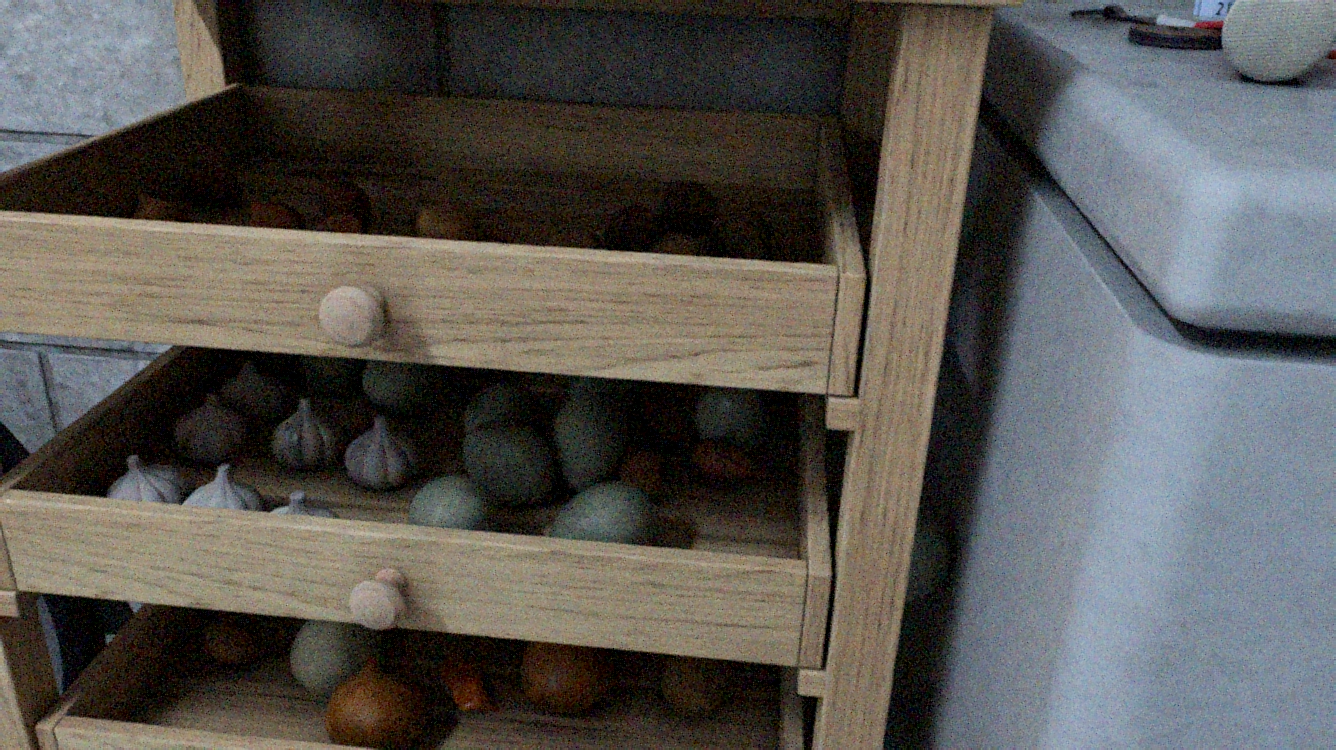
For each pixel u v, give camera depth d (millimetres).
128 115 1036
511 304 591
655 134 939
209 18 945
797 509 818
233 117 951
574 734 855
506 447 783
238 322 614
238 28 983
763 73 955
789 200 907
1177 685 431
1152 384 394
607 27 954
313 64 996
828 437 945
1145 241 395
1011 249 609
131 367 1150
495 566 663
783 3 905
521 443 786
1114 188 435
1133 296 429
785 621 656
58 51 1018
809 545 666
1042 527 504
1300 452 385
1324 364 373
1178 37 598
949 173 532
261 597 692
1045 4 793
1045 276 532
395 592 647
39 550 697
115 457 812
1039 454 518
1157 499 404
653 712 880
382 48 983
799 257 774
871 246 583
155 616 885
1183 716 437
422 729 828
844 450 924
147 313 618
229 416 855
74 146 752
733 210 754
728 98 968
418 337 605
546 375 1018
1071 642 453
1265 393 378
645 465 810
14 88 1037
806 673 668
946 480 756
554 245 690
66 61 1021
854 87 909
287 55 995
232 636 898
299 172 931
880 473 603
